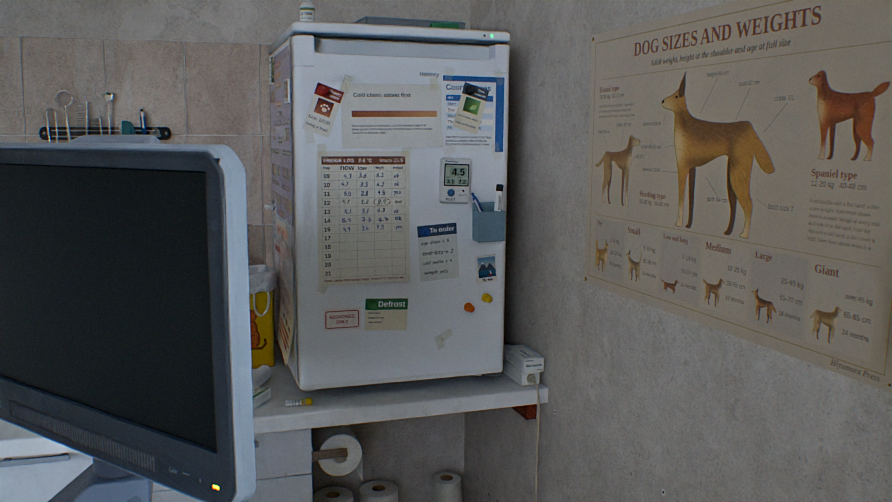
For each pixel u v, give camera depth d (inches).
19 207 35.24
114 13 78.07
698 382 51.89
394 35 66.92
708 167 49.93
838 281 40.01
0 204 36.15
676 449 54.54
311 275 67.53
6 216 35.97
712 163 49.53
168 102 80.75
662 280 55.39
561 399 71.54
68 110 77.77
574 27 66.31
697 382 52.00
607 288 62.81
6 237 36.21
